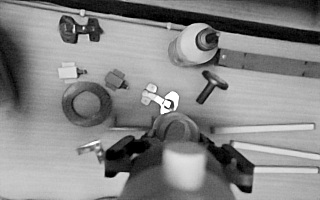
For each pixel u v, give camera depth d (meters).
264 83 0.505
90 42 0.445
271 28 0.498
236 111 0.506
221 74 0.489
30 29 0.428
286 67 0.500
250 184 0.164
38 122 0.454
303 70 0.506
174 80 0.478
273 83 0.508
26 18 0.424
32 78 0.441
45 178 0.473
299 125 0.519
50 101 0.451
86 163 0.479
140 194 0.082
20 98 0.443
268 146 0.520
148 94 0.452
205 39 0.278
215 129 0.494
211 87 0.452
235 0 0.449
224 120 0.506
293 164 0.546
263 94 0.509
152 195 0.078
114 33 0.448
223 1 0.447
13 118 0.447
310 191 0.563
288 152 0.525
